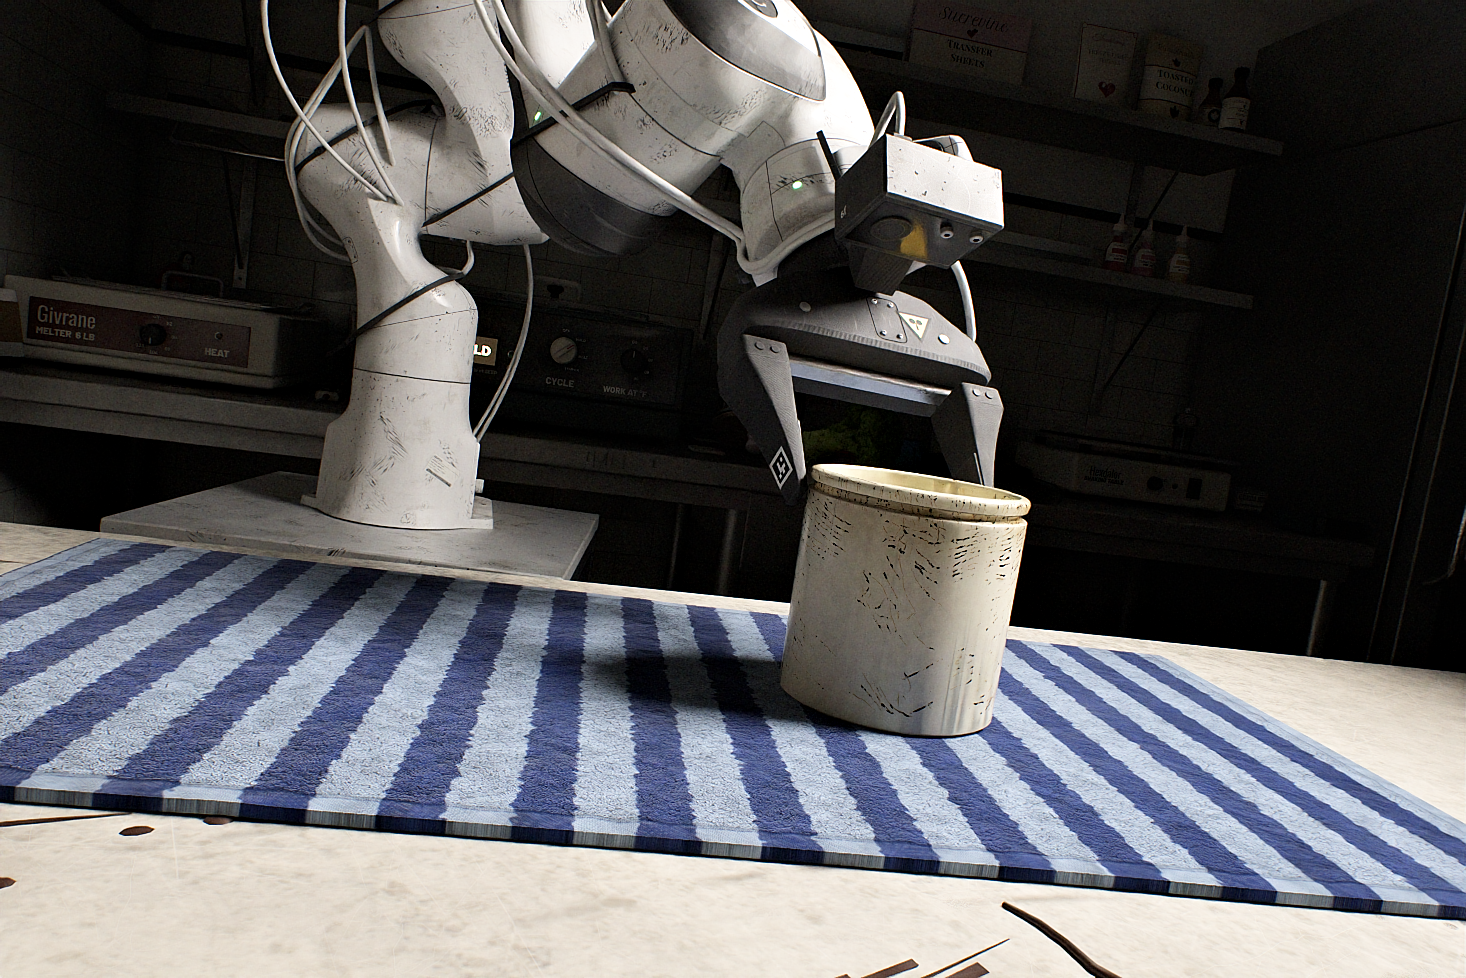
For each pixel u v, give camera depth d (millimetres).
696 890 285
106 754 304
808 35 575
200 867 260
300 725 346
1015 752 425
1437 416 1807
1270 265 2275
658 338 1698
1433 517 1815
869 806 348
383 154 943
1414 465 1852
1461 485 1817
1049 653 616
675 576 2277
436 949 240
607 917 264
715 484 1624
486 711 384
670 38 528
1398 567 1849
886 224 481
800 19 579
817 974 253
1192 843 357
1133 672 599
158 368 1572
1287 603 2101
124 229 2008
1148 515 1811
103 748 307
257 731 336
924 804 357
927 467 2048
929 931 281
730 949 258
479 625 498
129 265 2053
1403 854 376
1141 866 332
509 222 984
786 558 1687
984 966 267
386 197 951
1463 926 333
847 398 539
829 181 545
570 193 585
